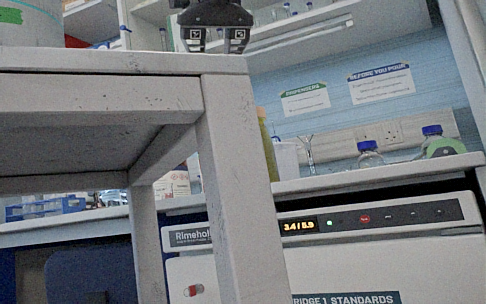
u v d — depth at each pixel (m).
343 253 0.746
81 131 0.346
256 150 0.243
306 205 1.442
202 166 0.256
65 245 1.388
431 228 0.693
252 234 0.228
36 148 0.387
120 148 0.426
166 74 0.243
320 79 1.569
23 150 0.390
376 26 1.364
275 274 0.225
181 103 0.239
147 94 0.234
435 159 0.664
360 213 0.742
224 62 0.254
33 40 0.358
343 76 1.532
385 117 1.444
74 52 0.226
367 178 0.705
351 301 0.727
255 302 0.218
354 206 0.750
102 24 1.929
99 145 0.403
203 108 0.242
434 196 0.696
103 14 1.845
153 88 0.236
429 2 1.438
